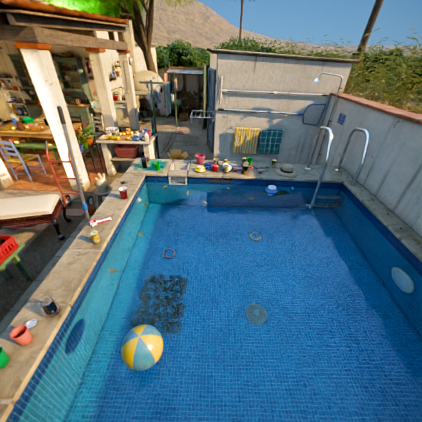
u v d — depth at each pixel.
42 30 3.163
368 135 2.757
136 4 8.557
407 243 2.087
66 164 4.090
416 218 2.246
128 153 4.794
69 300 1.492
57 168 5.231
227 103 4.056
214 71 5.253
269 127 4.287
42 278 2.709
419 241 2.113
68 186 4.553
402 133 2.447
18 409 1.124
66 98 7.089
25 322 1.364
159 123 8.839
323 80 3.830
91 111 7.130
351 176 3.256
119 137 4.500
